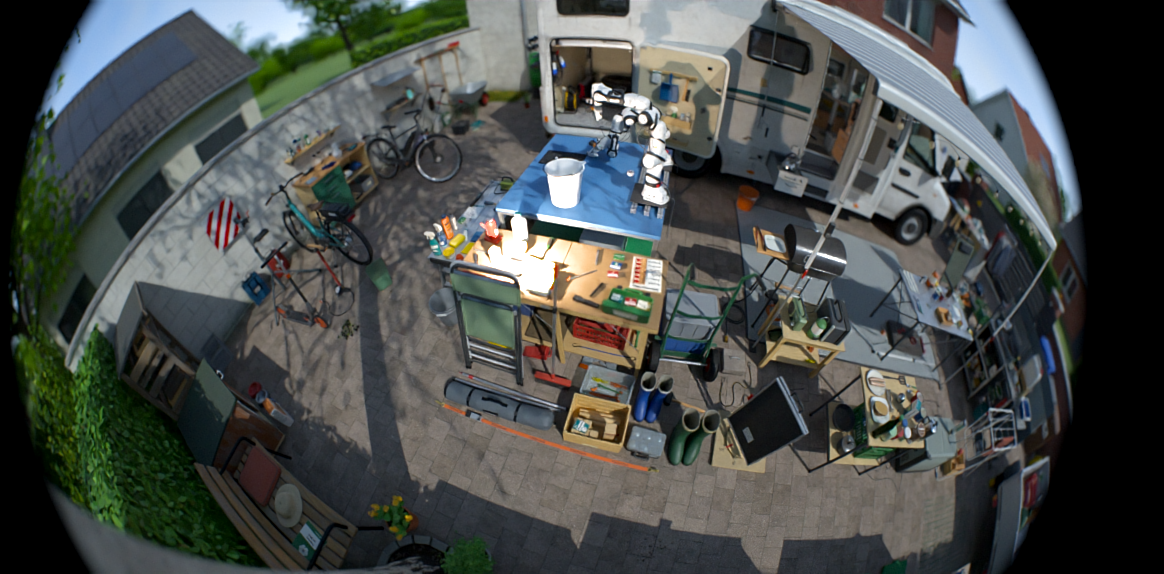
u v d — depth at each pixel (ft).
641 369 8.342
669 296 7.951
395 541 5.541
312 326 9.894
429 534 5.824
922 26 6.723
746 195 11.883
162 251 6.266
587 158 10.167
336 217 9.443
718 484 6.149
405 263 11.594
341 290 10.872
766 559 4.678
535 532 5.886
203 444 4.725
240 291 10.225
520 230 7.777
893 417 4.097
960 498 2.896
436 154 14.571
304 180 11.753
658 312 6.453
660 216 7.886
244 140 8.725
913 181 8.433
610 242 9.124
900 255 10.316
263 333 9.771
